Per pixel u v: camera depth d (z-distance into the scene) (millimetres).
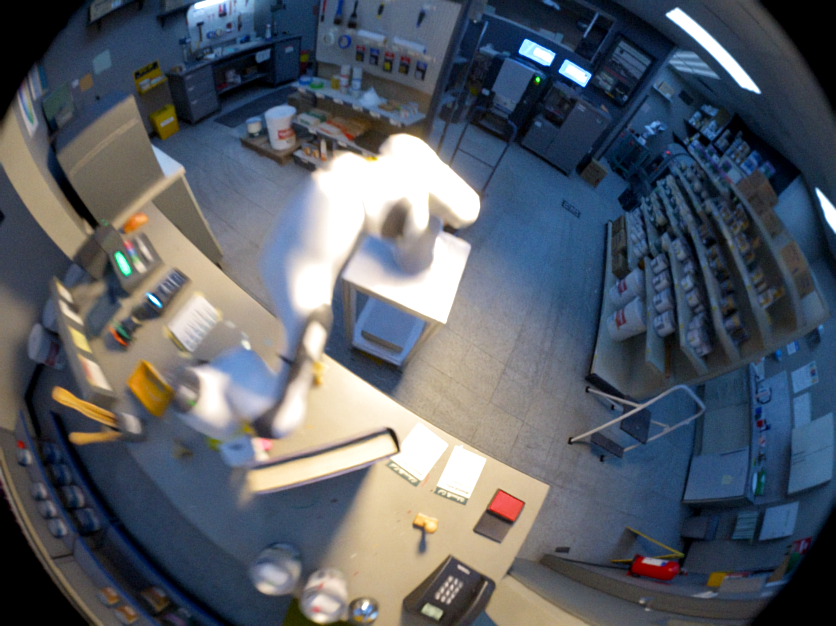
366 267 940
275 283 334
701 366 1167
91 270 510
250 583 835
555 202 3027
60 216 346
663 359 1482
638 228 2394
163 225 750
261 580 331
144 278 627
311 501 545
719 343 1162
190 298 680
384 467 631
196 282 706
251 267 1731
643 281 2068
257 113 2601
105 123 389
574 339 2134
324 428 640
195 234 1262
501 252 2354
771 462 873
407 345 1611
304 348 351
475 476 666
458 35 1081
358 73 1370
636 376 1910
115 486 760
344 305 1097
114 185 606
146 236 691
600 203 3456
